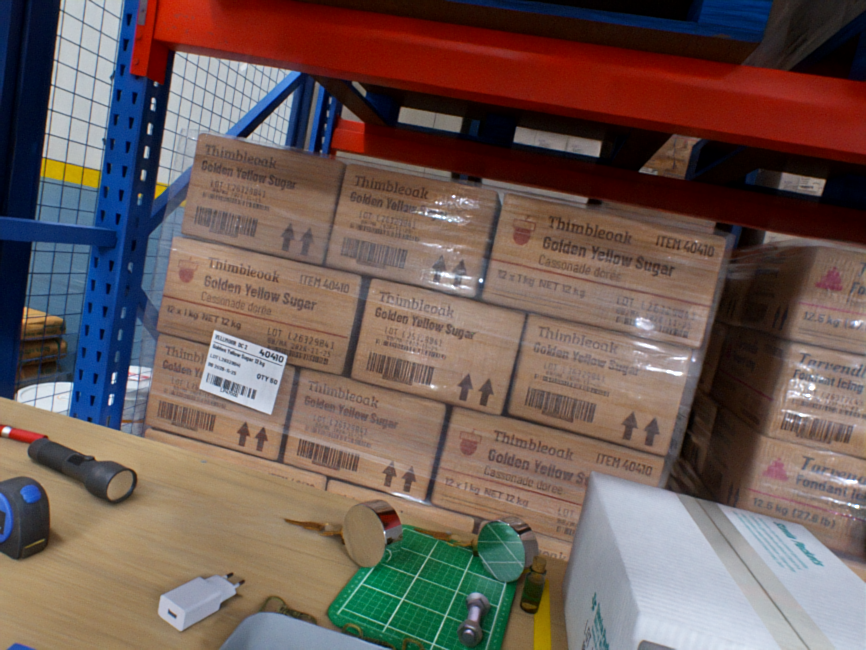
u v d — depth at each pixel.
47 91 1.162
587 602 0.556
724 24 0.890
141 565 0.593
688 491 1.254
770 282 1.074
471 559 0.733
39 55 1.115
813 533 0.961
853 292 0.925
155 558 0.609
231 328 1.091
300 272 1.061
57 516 0.647
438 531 0.783
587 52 1.013
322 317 1.061
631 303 0.984
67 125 2.488
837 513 0.950
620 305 0.987
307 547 0.690
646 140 1.564
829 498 0.951
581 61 1.017
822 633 0.432
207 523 0.696
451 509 1.069
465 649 0.562
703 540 0.557
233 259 1.079
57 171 2.516
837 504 0.949
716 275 0.968
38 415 0.900
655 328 0.981
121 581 0.563
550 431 1.032
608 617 0.475
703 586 0.465
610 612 0.472
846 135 0.950
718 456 1.136
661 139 1.524
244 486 0.809
